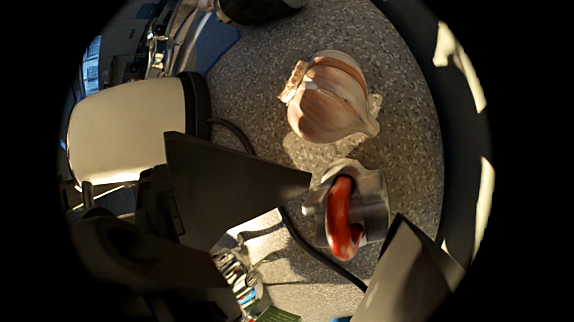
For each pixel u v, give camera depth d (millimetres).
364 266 97
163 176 53
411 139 69
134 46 1062
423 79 51
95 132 63
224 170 58
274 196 79
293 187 85
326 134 66
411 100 63
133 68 1312
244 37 127
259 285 131
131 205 3818
